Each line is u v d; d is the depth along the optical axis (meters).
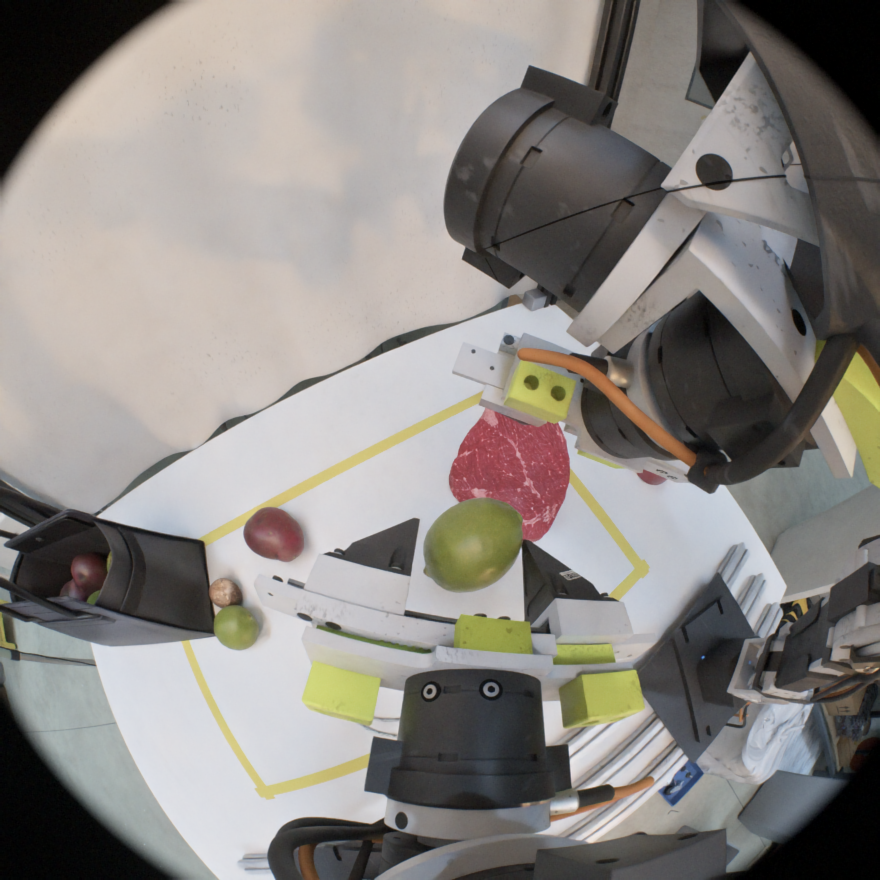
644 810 0.521
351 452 0.477
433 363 0.575
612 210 0.054
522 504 0.434
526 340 0.169
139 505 0.390
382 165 0.315
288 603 0.116
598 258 0.063
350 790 0.229
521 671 0.094
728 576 0.367
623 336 0.078
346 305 0.458
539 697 0.092
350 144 0.264
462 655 0.094
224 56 0.089
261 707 0.276
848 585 0.076
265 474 0.447
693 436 0.089
